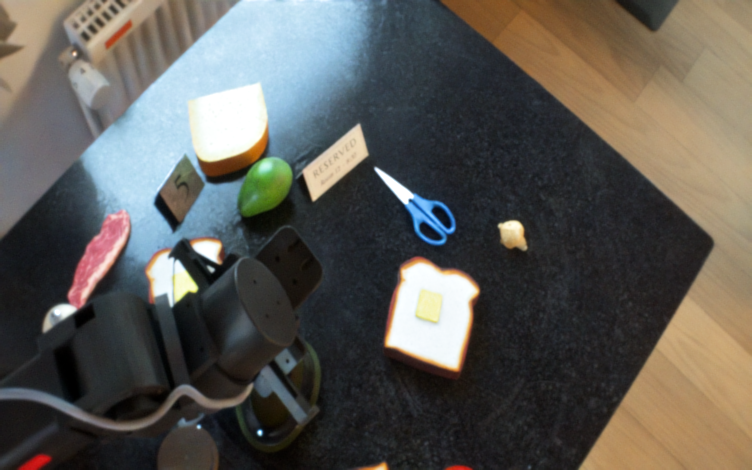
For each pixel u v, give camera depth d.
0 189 1.444
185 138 1.180
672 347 1.879
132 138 1.177
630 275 1.116
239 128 1.163
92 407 0.490
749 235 2.005
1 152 1.394
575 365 1.062
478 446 1.017
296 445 1.010
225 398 0.561
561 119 1.214
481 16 2.246
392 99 1.217
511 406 1.038
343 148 1.142
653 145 2.100
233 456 1.001
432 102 1.217
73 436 0.515
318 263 0.614
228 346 0.538
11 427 0.506
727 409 1.820
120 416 0.496
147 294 1.082
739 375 1.854
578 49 2.215
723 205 2.037
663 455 1.775
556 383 1.052
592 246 1.132
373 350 1.063
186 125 1.188
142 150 1.170
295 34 1.260
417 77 1.234
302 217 1.135
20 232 1.111
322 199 1.147
